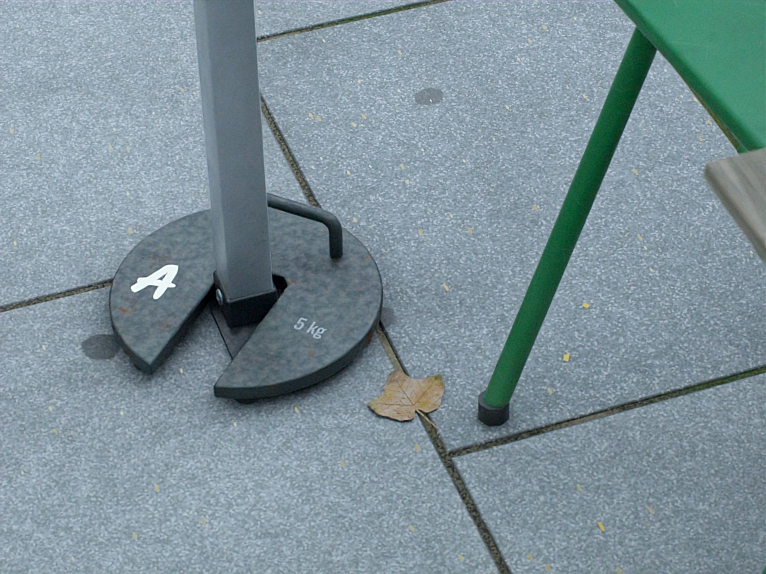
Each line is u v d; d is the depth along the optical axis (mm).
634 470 1810
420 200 2061
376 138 2129
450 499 1791
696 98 2167
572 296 1963
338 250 1960
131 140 2133
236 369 1866
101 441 1844
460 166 2096
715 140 2119
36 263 2007
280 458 1827
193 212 2055
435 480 1806
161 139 2134
